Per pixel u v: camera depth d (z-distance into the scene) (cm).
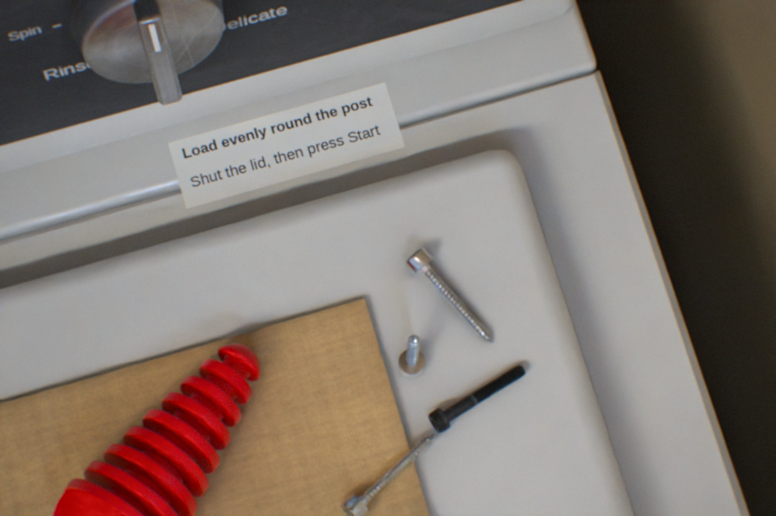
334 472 82.2
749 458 114.8
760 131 95.4
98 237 87.5
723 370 115.1
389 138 88.7
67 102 85.3
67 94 84.9
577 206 88.0
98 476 78.9
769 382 106.1
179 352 83.3
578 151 88.6
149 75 82.3
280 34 85.5
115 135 88.3
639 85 116.0
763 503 114.5
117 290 84.3
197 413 79.8
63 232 87.6
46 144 87.5
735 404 114.5
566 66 89.6
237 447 82.4
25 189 88.0
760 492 114.5
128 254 85.1
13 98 84.1
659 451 85.5
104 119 87.2
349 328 83.6
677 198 114.6
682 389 86.2
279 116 88.8
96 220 87.7
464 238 85.0
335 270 84.6
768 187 96.6
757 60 92.8
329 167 88.3
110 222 87.7
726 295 109.8
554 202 88.1
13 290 84.5
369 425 82.6
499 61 89.6
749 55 93.8
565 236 87.7
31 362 83.5
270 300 84.3
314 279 84.5
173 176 88.2
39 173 88.2
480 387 83.5
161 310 84.1
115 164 88.3
